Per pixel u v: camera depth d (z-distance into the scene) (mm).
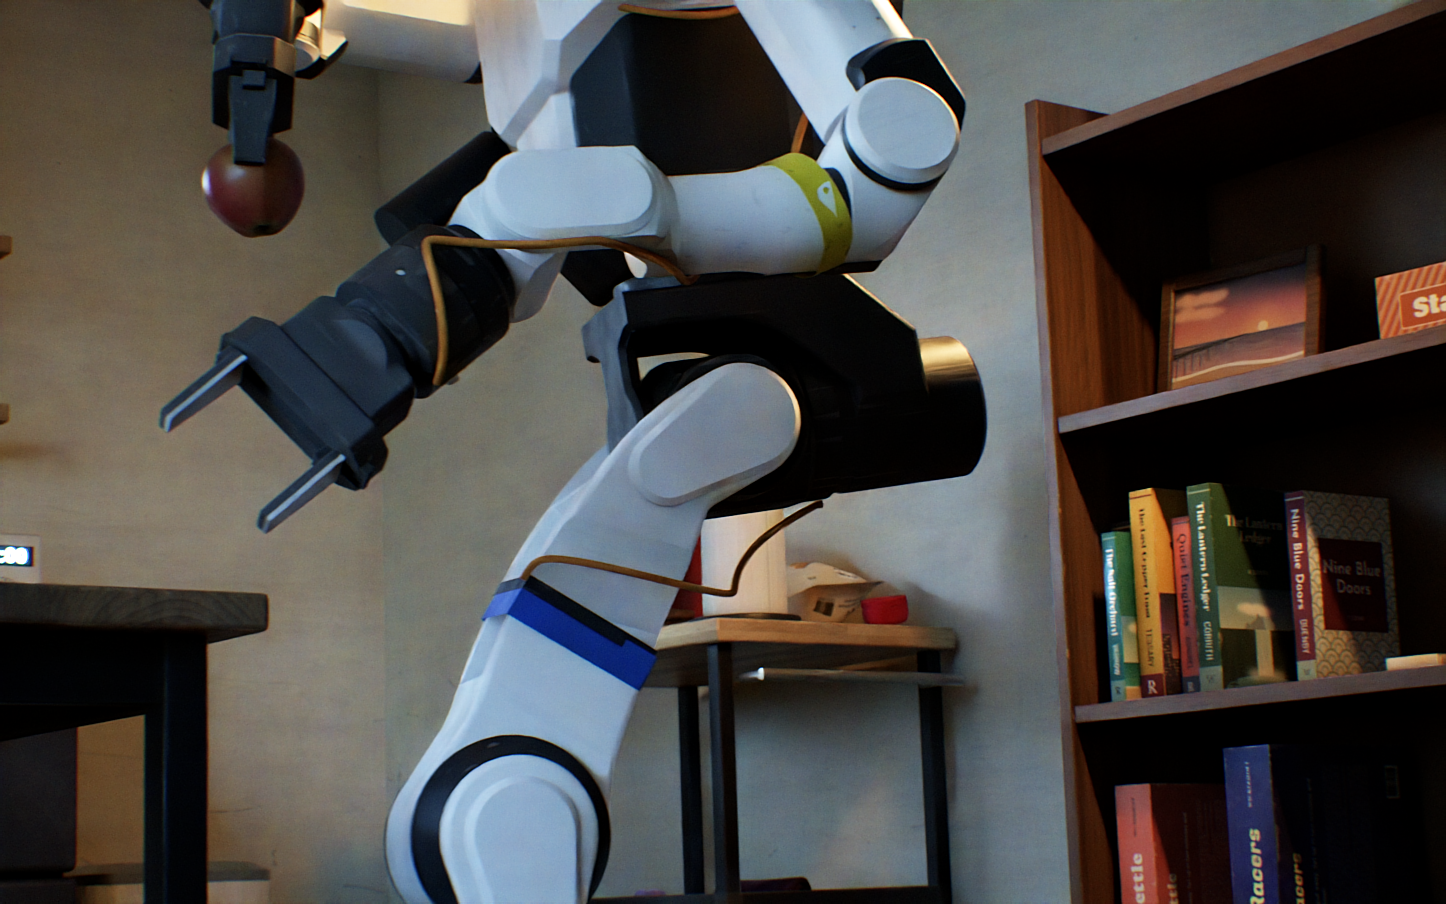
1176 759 2958
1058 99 3402
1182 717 2822
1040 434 3381
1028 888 3335
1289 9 3086
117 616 1755
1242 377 2707
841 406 1949
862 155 1668
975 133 3531
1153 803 2812
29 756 3754
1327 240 2981
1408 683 2503
